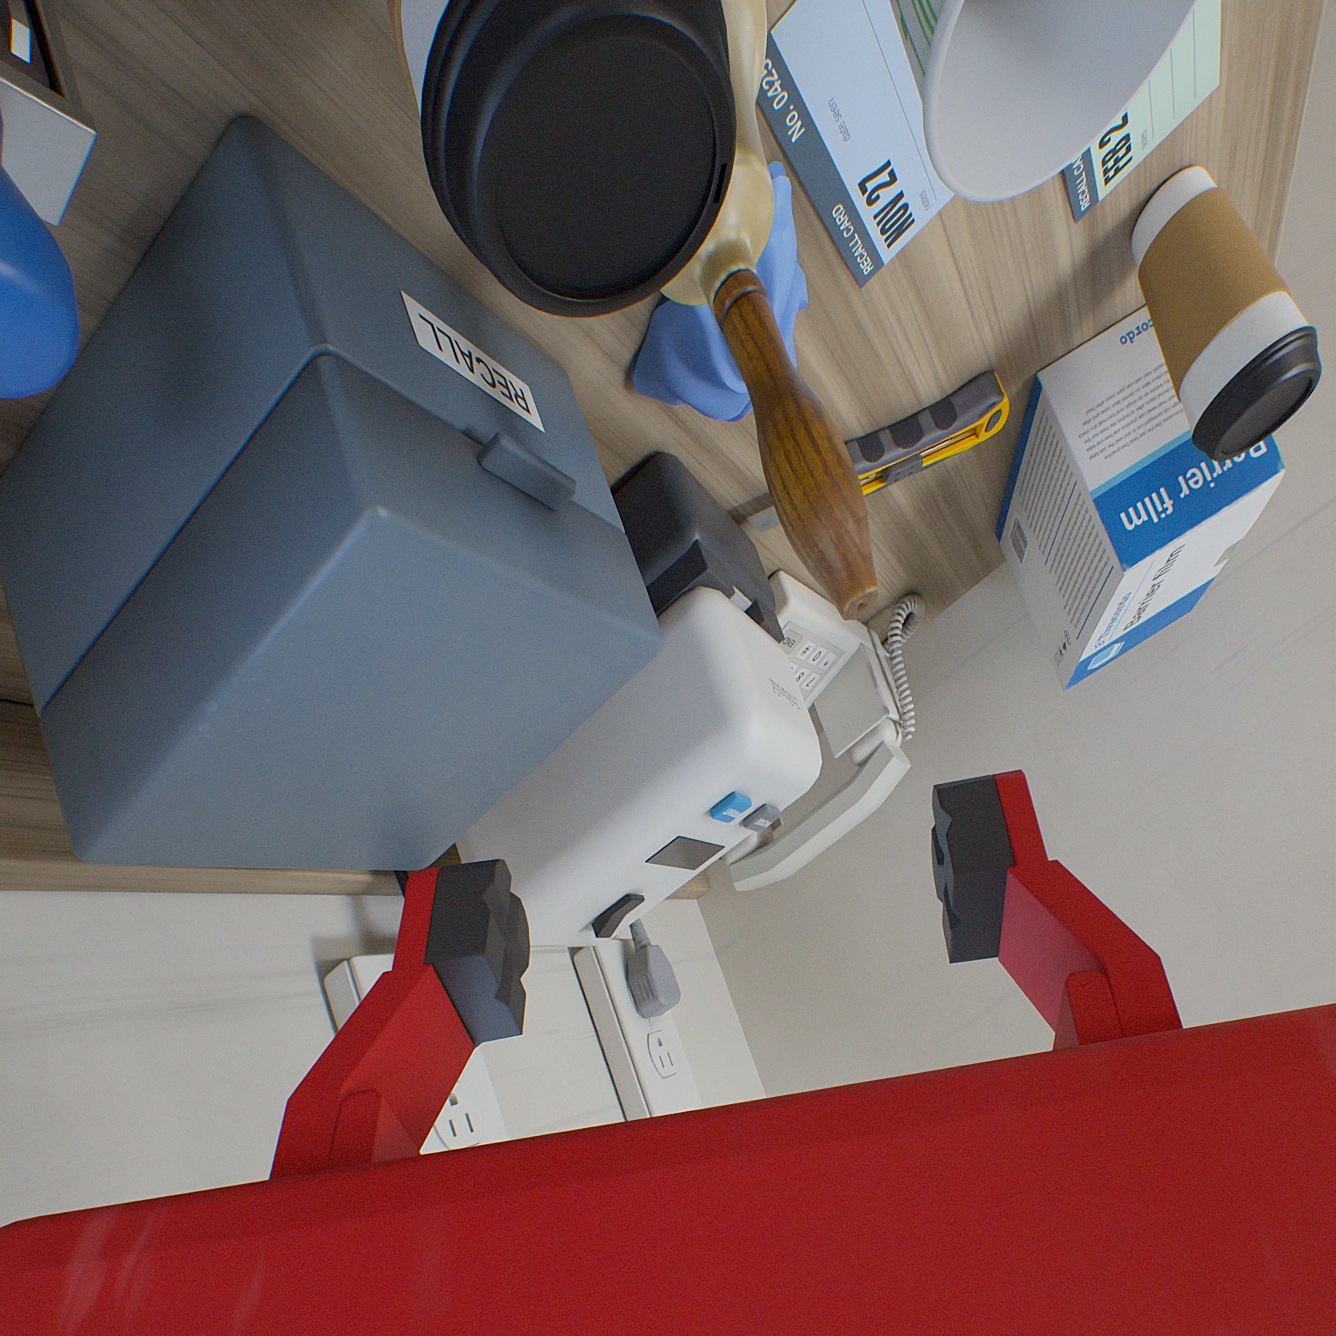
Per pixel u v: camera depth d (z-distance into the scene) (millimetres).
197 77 243
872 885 845
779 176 352
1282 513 722
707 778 443
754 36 295
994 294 489
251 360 252
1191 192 479
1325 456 711
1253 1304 96
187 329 262
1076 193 455
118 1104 371
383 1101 127
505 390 324
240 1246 109
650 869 493
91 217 256
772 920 881
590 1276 103
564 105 176
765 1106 113
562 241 199
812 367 461
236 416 254
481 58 166
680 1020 795
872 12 323
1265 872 728
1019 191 250
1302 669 717
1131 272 538
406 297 288
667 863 497
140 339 270
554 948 672
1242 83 455
